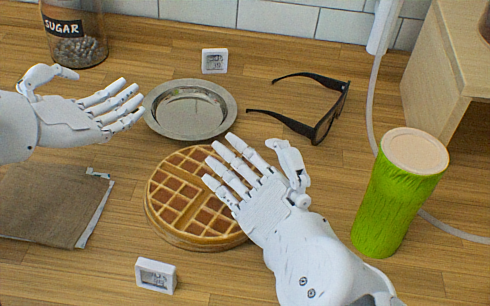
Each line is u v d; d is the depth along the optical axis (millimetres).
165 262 643
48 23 851
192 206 666
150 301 603
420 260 674
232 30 957
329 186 757
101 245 654
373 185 599
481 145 848
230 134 624
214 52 905
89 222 676
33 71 607
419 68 839
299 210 527
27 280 611
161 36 973
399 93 935
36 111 576
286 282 437
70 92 869
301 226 475
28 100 596
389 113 891
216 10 935
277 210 538
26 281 610
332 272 409
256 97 896
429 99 768
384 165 562
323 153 807
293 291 426
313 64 976
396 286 643
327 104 897
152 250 654
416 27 909
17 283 608
